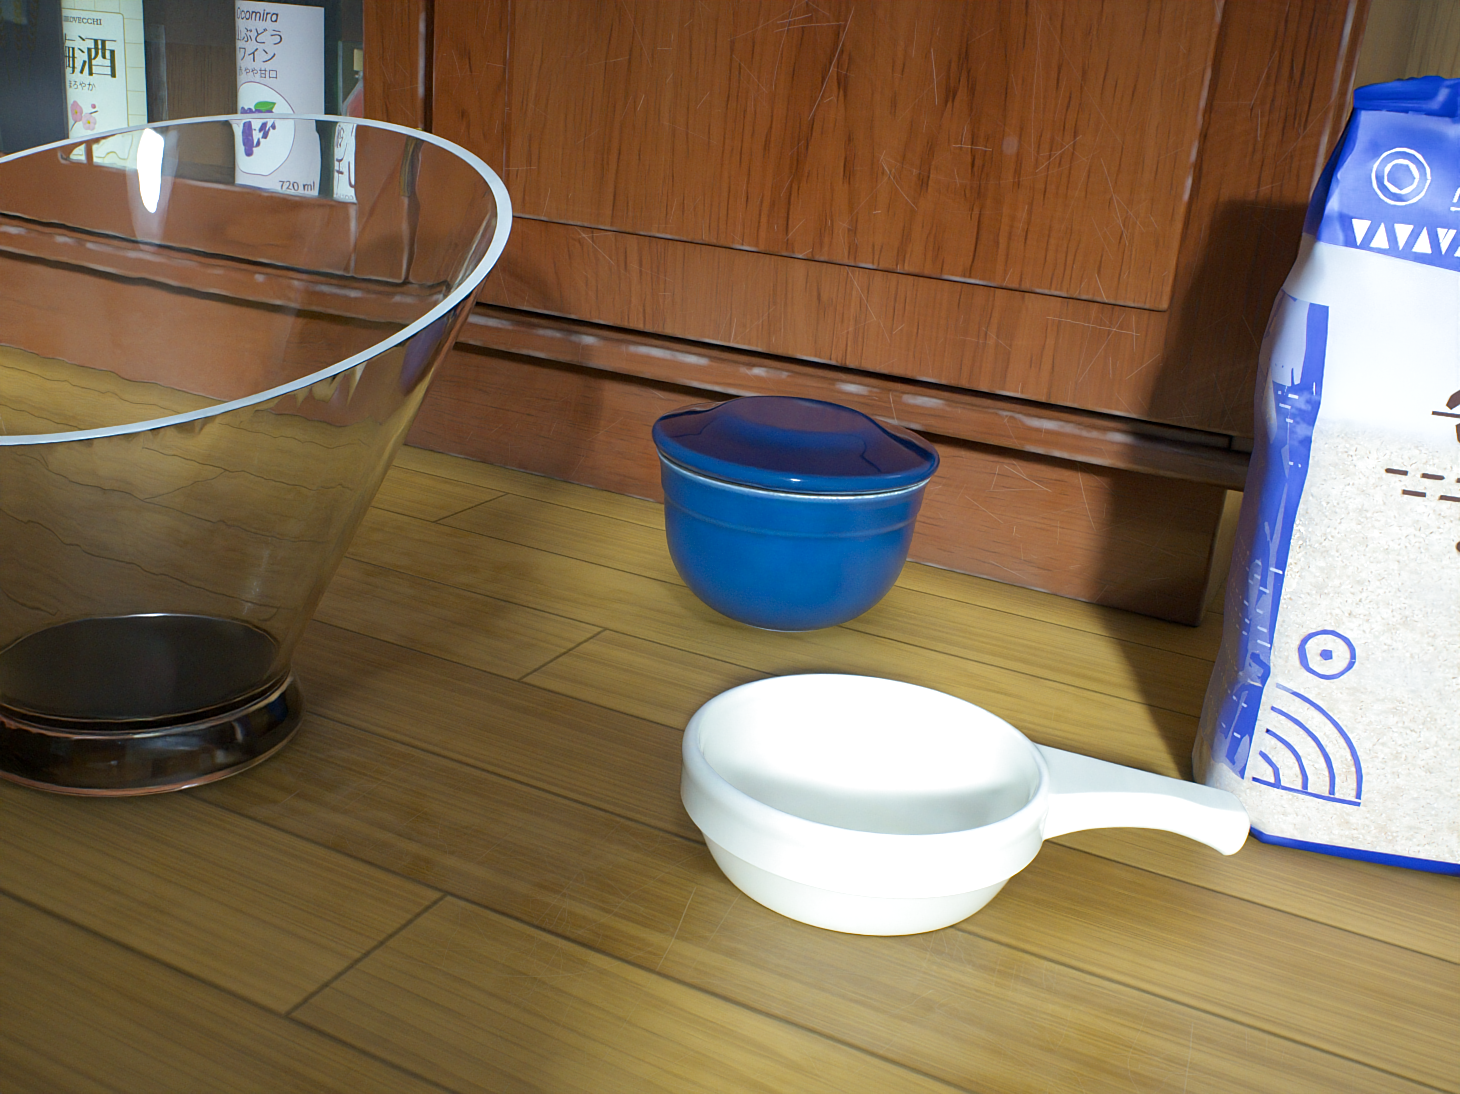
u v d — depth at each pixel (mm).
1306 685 520
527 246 820
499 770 548
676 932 457
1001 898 492
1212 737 556
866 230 724
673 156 761
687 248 776
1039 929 476
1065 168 674
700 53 740
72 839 478
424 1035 400
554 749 568
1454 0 999
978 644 711
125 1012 399
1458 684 504
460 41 807
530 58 785
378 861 481
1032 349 706
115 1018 396
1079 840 534
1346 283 491
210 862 472
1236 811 490
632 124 767
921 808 532
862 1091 393
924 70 692
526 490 892
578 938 449
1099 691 668
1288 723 526
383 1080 381
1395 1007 451
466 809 518
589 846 502
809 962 448
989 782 525
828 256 737
